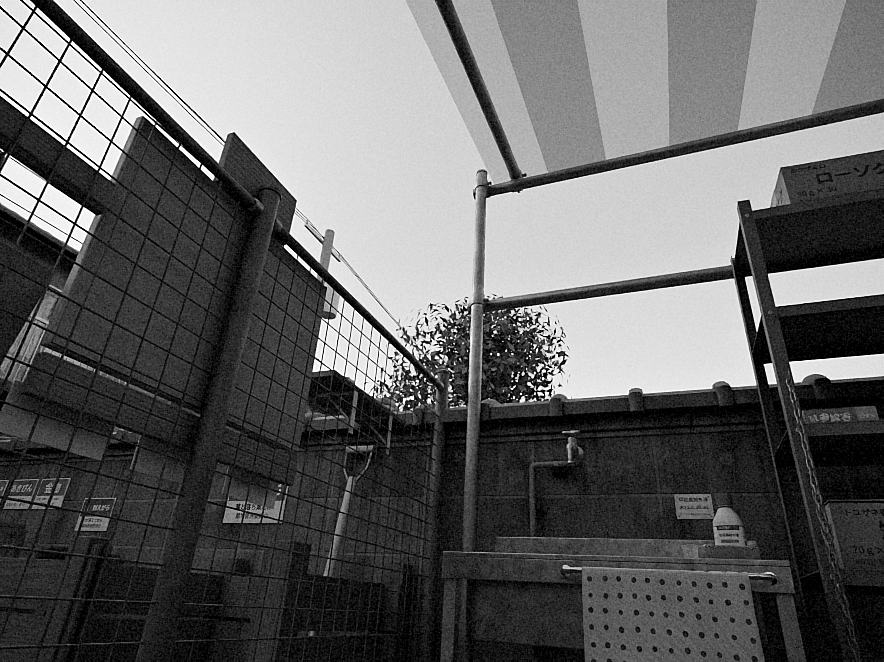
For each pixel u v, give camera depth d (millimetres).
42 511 2743
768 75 1931
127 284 890
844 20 1736
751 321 1768
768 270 1817
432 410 2025
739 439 1724
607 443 1869
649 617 1087
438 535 1887
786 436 1395
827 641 1439
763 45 1815
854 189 1544
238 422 1124
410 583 1874
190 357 1027
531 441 1972
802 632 1466
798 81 1958
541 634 1233
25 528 2735
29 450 2936
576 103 2077
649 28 1761
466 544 1768
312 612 1453
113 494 2618
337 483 2190
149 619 861
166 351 946
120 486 2622
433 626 1765
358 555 2027
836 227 1633
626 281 2019
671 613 1083
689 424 1780
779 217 1609
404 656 1775
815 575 1299
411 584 1906
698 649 1039
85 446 864
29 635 1544
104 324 872
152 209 953
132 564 2392
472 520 1799
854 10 1706
